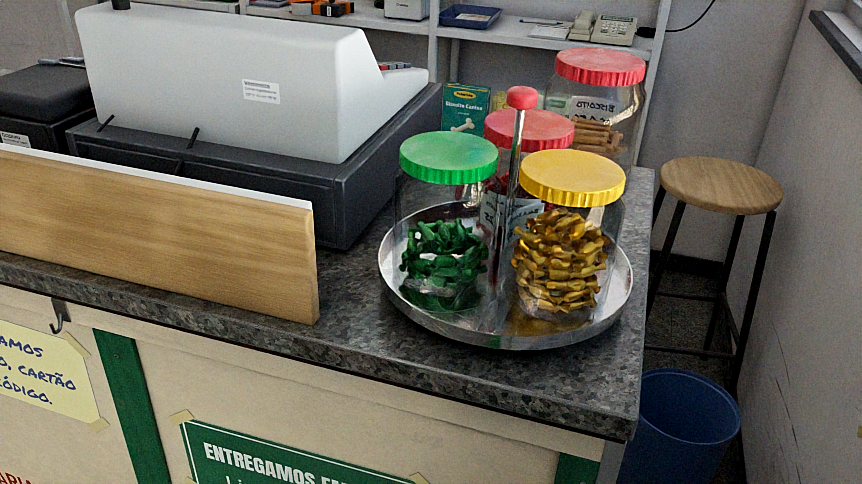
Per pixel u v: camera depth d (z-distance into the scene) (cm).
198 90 83.1
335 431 80.4
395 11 215.8
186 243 71.0
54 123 90.3
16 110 90.1
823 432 122.1
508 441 72.2
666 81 226.7
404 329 71.5
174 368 84.2
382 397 73.7
